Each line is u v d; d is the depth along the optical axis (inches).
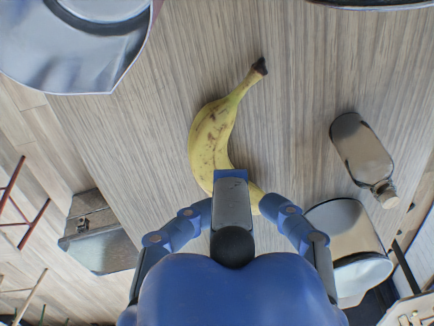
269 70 10.18
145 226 15.51
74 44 7.15
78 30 7.87
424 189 85.04
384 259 12.81
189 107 10.93
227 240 4.67
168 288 4.13
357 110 11.63
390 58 10.10
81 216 66.95
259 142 12.36
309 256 6.65
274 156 12.96
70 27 7.76
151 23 4.72
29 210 75.43
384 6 5.21
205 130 10.20
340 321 4.58
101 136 11.42
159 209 14.68
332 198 15.35
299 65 10.12
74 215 67.49
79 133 11.21
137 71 9.77
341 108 11.51
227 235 4.72
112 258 68.59
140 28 7.48
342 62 10.14
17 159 63.46
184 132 11.68
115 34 8.04
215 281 4.23
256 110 11.28
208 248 17.46
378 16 9.01
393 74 10.57
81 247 64.64
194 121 10.53
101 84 5.65
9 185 58.15
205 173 11.28
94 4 8.09
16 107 54.70
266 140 12.32
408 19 9.08
